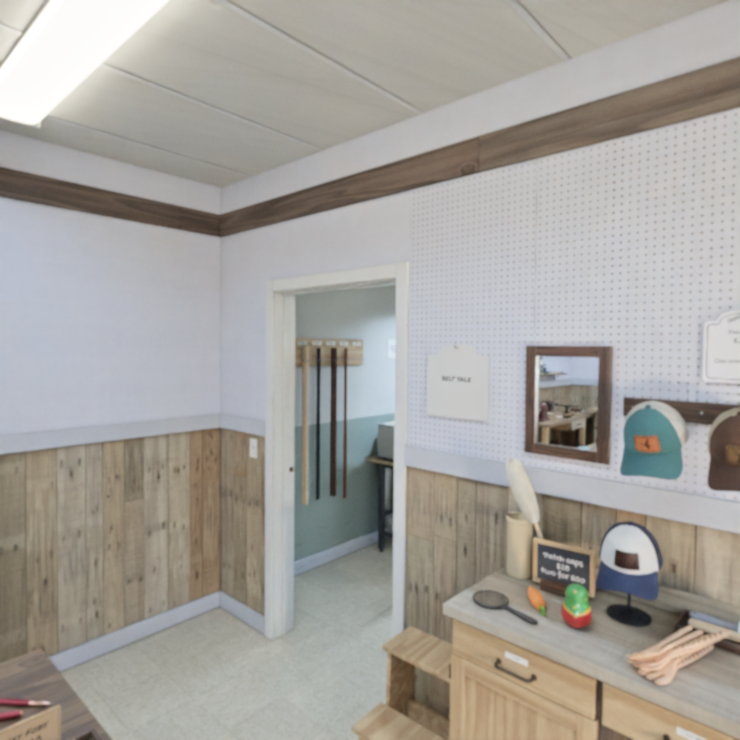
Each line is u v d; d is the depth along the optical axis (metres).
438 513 2.237
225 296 3.335
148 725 2.344
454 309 2.167
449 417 2.191
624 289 1.718
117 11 1.482
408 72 1.927
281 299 3.021
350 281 2.555
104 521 2.873
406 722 2.045
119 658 2.843
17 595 2.576
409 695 2.252
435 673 1.988
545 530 1.914
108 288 2.856
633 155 1.694
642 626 1.533
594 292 1.783
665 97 1.610
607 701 1.344
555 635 1.482
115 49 1.706
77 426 2.758
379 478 4.347
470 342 2.117
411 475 2.335
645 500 1.668
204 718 2.391
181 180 3.153
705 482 1.572
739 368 1.499
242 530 3.245
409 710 2.233
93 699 2.513
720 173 1.535
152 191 3.023
